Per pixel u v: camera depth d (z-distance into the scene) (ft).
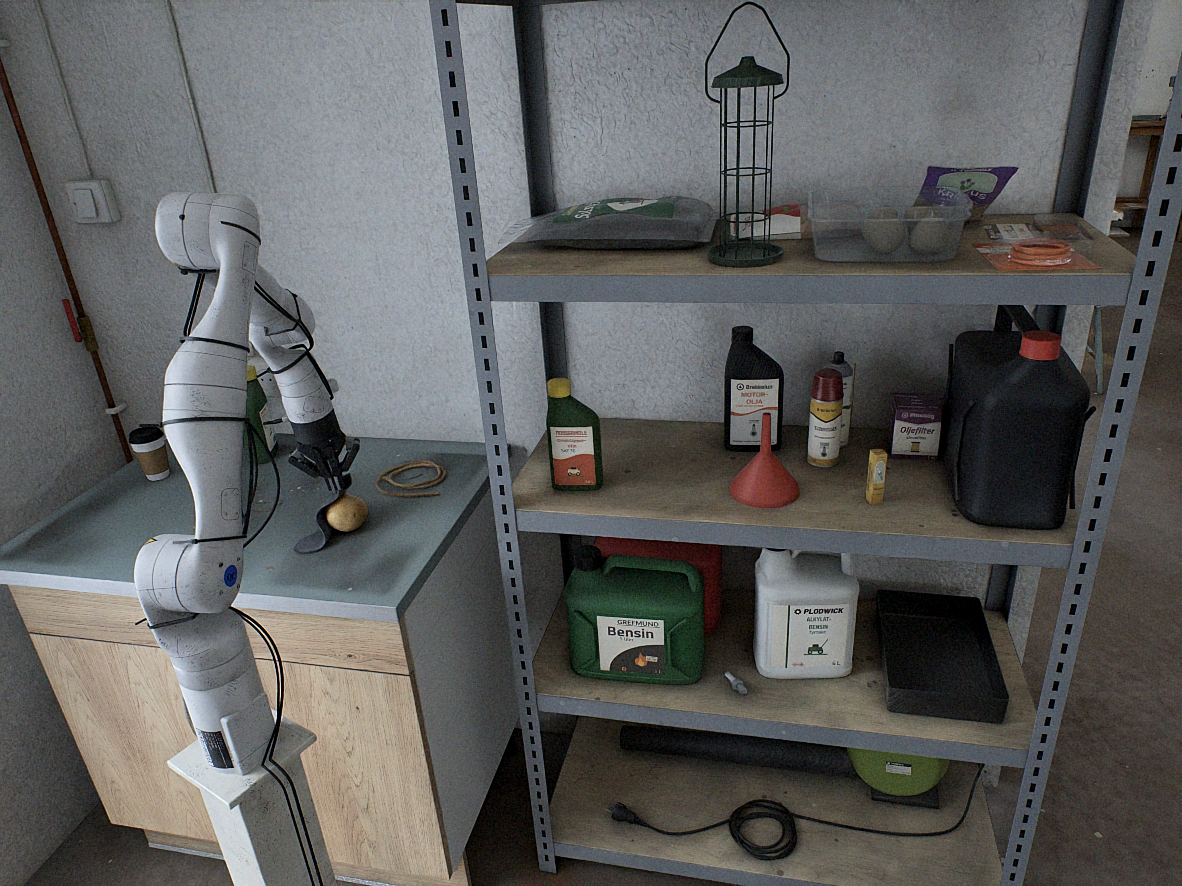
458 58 3.766
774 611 5.126
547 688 5.391
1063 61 4.388
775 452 5.219
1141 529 9.583
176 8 5.291
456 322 5.808
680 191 5.099
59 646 5.348
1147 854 5.936
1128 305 3.601
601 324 5.581
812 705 5.120
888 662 5.412
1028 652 7.866
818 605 5.081
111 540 5.204
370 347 6.044
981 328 5.059
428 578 4.958
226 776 3.621
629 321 5.529
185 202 3.301
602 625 5.239
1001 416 4.074
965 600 5.682
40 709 6.326
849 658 5.280
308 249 5.815
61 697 5.574
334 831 5.553
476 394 6.020
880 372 5.310
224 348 3.306
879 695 5.162
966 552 4.273
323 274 5.873
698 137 4.943
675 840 5.886
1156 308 3.582
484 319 4.292
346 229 5.688
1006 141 4.604
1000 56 4.440
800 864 5.660
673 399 5.701
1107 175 4.568
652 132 4.987
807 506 4.615
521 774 6.915
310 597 4.532
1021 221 4.545
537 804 5.785
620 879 6.003
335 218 5.671
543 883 6.010
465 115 3.868
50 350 6.278
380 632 4.677
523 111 4.988
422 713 4.979
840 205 4.521
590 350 5.679
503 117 5.139
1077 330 4.945
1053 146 4.565
